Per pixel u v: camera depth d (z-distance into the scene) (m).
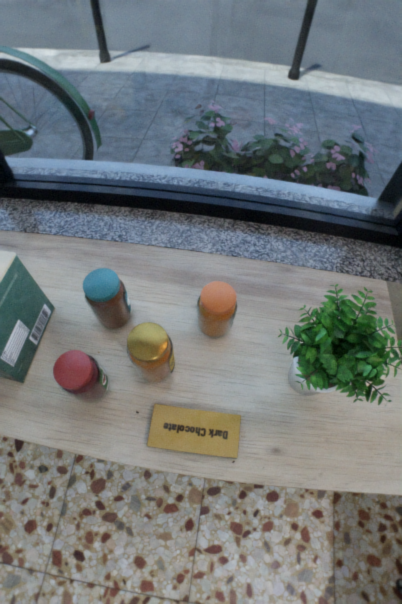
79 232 0.730
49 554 0.815
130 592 0.779
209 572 0.813
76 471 0.942
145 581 0.795
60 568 0.798
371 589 0.795
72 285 0.655
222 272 0.686
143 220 0.755
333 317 0.427
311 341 0.421
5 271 0.444
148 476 0.948
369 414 0.537
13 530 0.839
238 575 0.811
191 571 0.813
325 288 0.676
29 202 0.783
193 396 0.548
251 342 0.604
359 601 0.781
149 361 0.460
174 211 0.770
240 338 0.608
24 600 0.756
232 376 0.569
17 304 0.489
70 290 0.649
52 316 0.616
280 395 0.553
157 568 0.813
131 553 0.831
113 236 0.726
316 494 0.931
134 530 0.864
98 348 0.586
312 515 0.898
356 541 0.859
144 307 0.635
